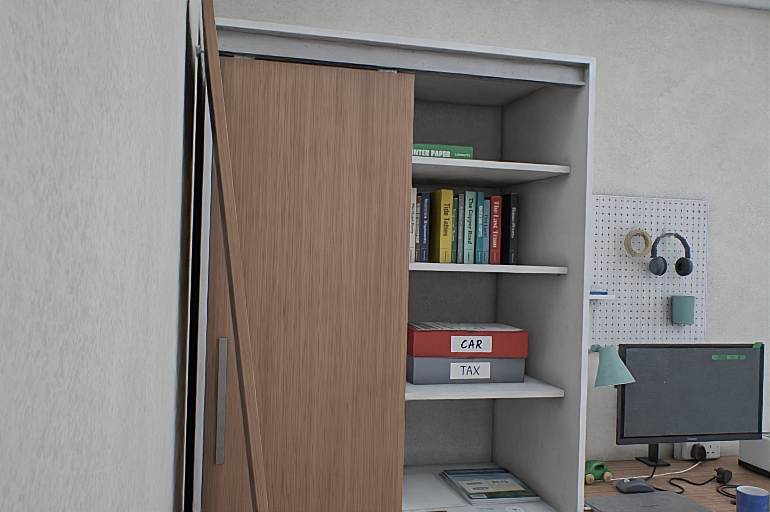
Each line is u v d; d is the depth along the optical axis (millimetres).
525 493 2066
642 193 2610
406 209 1791
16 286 186
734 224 2705
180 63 929
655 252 2532
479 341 2019
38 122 204
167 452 906
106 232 338
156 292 649
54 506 241
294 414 1725
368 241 1768
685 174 2653
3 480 180
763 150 2736
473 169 1948
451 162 1876
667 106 2635
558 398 1986
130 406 464
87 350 296
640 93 2608
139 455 535
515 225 2157
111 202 351
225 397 1686
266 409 1709
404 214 1790
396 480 1786
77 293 270
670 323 2616
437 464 2381
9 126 175
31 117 196
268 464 1710
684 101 2652
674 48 2641
